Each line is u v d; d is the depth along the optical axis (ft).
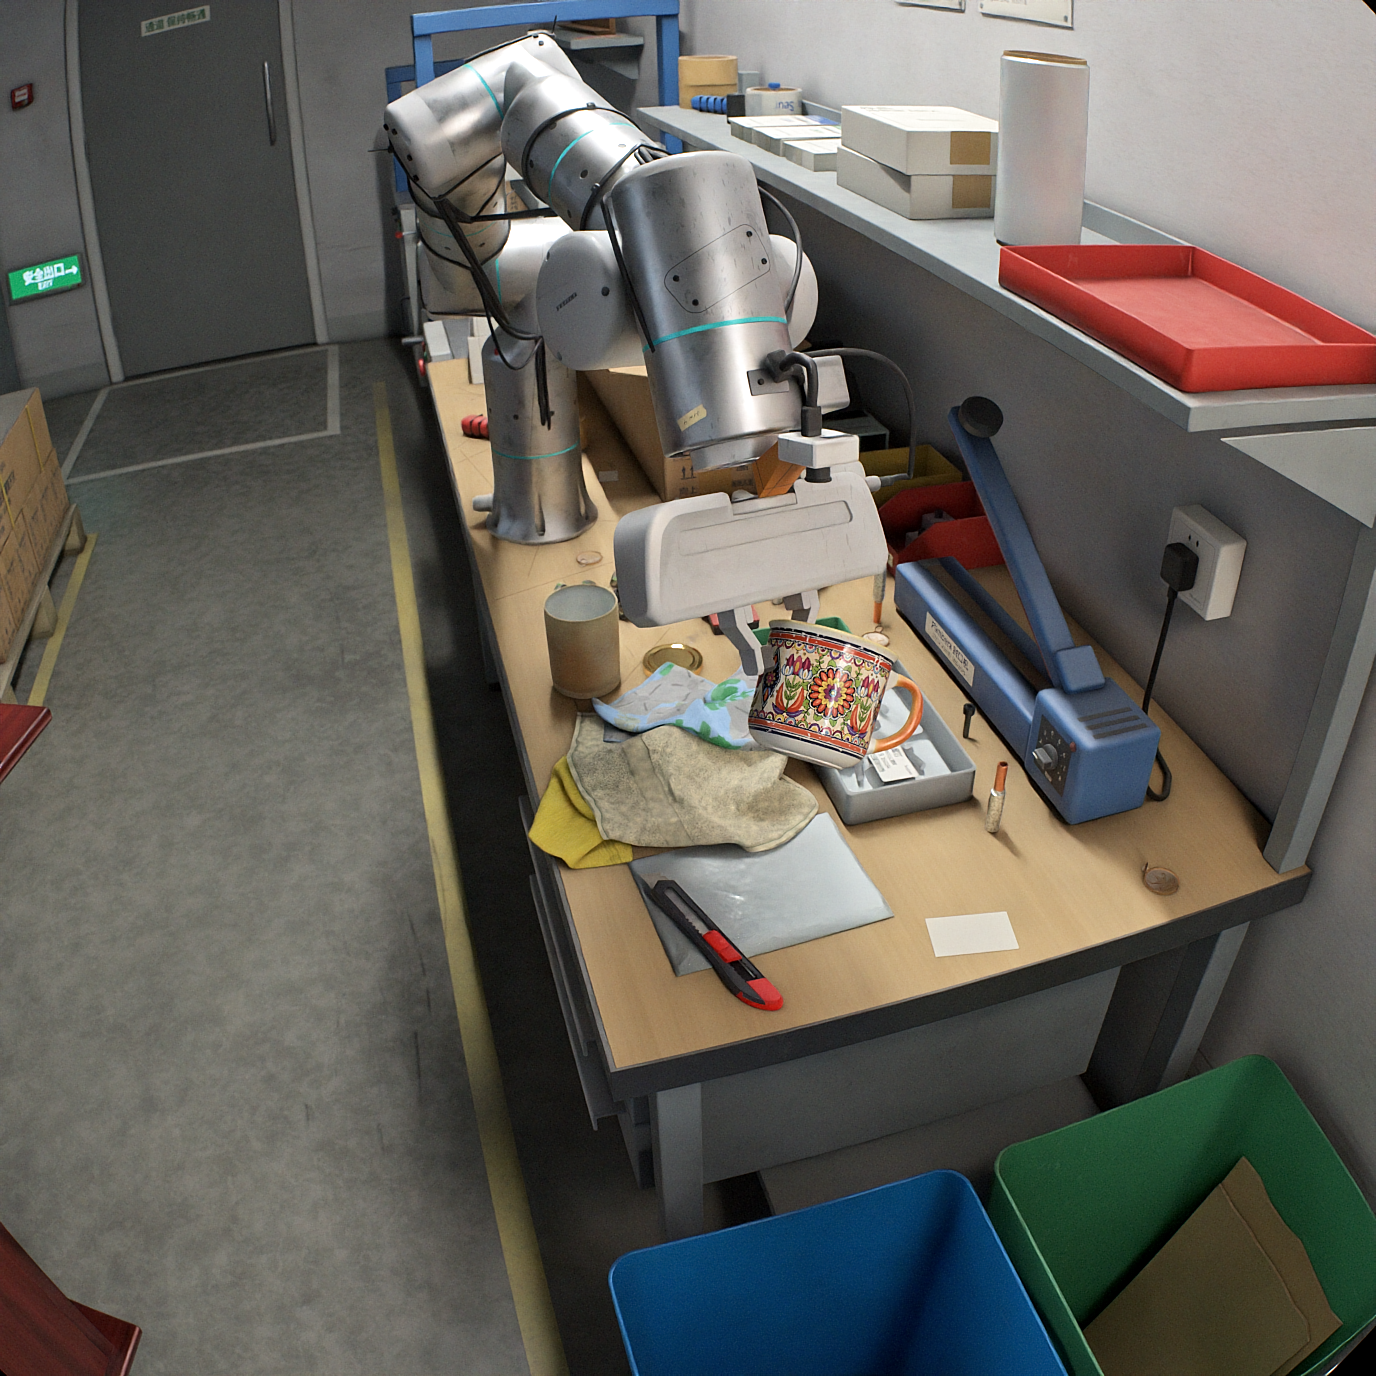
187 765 8.051
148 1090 5.680
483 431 6.302
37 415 10.052
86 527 11.457
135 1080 5.730
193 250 14.849
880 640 4.527
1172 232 3.513
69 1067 5.769
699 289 2.366
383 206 15.112
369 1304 4.701
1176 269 3.337
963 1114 4.768
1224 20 2.885
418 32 7.500
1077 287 2.831
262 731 8.371
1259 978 3.703
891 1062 3.670
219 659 9.206
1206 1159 3.843
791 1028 3.007
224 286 15.252
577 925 3.348
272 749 8.187
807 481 2.338
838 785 3.659
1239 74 2.925
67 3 12.190
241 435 13.274
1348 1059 3.211
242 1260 4.852
